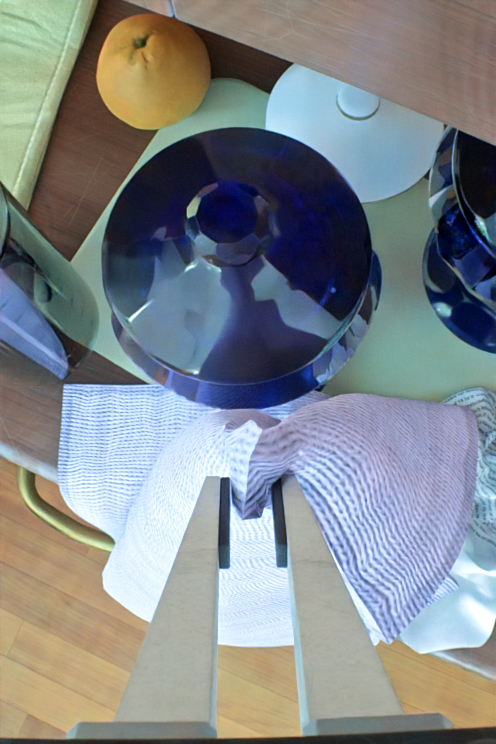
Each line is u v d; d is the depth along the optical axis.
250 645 0.490
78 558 1.352
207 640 0.145
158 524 0.307
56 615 1.342
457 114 0.186
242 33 0.193
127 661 1.327
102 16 0.540
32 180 0.523
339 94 0.485
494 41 0.155
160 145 0.525
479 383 0.496
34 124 0.527
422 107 0.190
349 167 0.498
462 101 0.180
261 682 1.314
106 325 0.511
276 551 0.184
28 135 0.526
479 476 0.464
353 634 0.146
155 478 0.304
